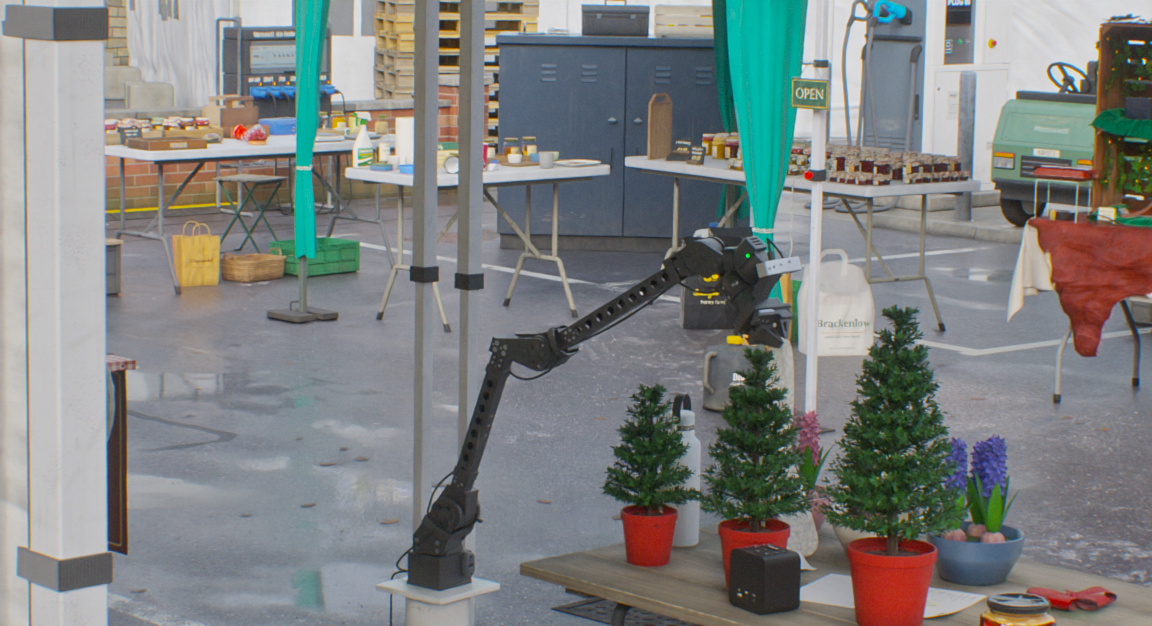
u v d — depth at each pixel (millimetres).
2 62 1954
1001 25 19035
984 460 4785
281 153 14058
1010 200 17556
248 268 14211
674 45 15686
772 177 10644
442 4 22989
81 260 1936
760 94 10601
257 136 14036
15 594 2003
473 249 6115
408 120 12875
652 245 15913
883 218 17475
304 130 12786
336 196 14806
